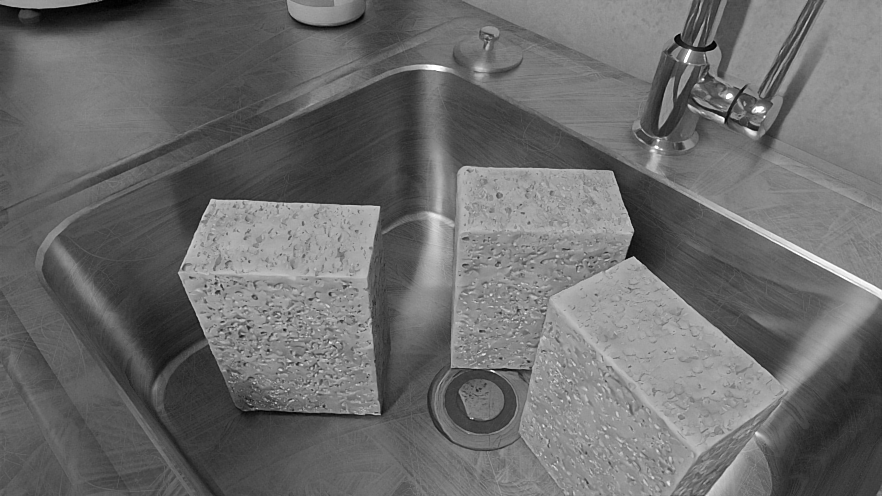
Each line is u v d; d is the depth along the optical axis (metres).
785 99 0.485
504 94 0.539
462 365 0.533
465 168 0.464
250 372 0.462
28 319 0.353
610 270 0.392
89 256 0.435
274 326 0.419
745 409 0.322
